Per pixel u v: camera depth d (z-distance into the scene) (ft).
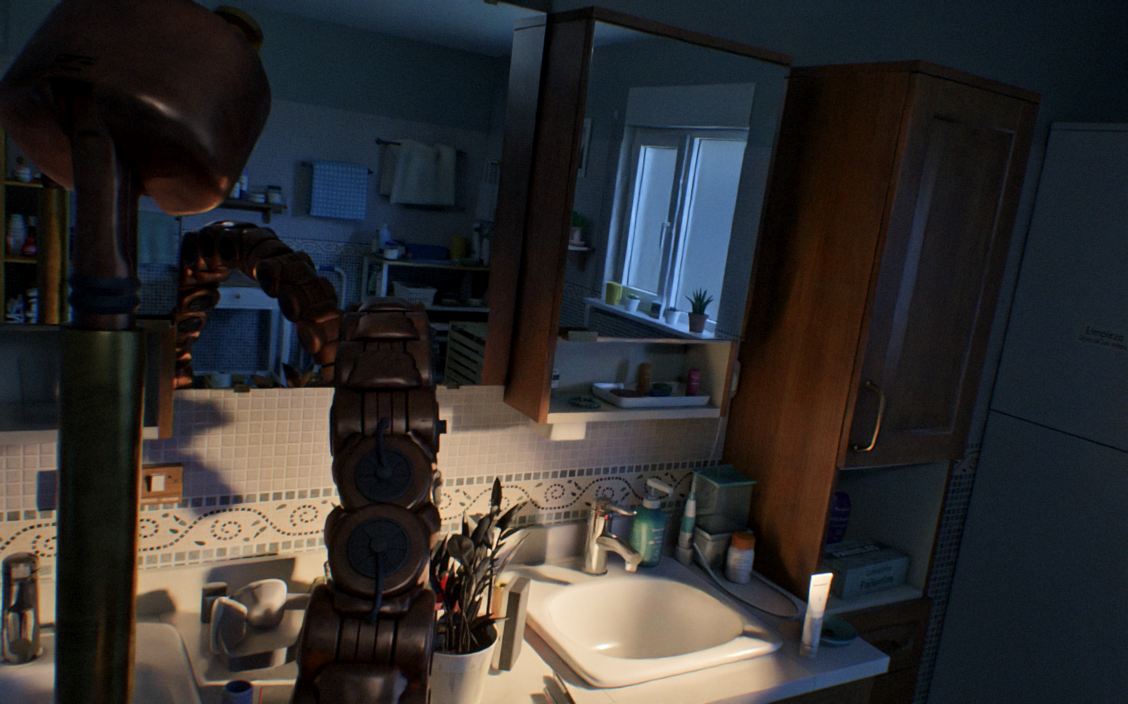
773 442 6.228
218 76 1.896
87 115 1.857
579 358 5.801
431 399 2.977
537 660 4.747
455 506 5.595
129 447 2.017
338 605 2.596
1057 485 7.717
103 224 1.895
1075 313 7.593
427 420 2.936
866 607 6.276
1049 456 7.778
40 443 4.328
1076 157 7.593
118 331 1.960
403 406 2.941
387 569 2.648
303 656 2.551
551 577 5.599
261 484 4.930
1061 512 7.686
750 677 4.864
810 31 6.232
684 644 5.686
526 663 4.704
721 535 6.125
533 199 5.270
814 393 5.908
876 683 6.428
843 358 5.703
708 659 4.882
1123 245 7.264
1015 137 5.846
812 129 5.946
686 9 5.675
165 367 4.094
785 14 6.087
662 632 5.755
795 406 6.052
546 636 4.912
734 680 4.812
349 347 3.099
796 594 6.044
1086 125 7.522
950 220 5.708
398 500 2.759
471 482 5.615
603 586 5.633
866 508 7.019
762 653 5.086
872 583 6.411
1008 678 8.088
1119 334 7.285
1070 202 7.635
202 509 4.797
